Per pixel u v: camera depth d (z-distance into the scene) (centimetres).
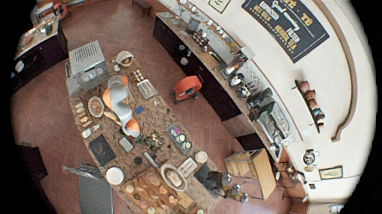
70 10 229.7
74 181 107.5
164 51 328.6
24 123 74.6
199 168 141.0
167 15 272.8
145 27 345.1
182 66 314.4
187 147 134.8
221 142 275.4
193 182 129.0
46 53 119.2
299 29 118.6
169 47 300.2
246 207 213.8
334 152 125.6
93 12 278.1
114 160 103.5
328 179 137.6
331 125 127.3
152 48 315.0
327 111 130.1
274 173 273.5
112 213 100.5
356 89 67.0
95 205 94.0
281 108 214.2
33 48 79.4
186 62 311.3
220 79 234.8
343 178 96.1
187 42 246.4
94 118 111.4
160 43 336.1
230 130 287.1
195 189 125.2
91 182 110.3
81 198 87.3
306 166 190.7
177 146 140.2
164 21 253.7
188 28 252.7
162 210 89.9
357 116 73.5
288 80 178.8
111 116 93.3
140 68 169.4
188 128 257.2
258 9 150.8
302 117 180.6
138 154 119.2
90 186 106.1
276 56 176.8
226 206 201.0
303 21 106.3
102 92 128.6
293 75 166.6
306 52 127.7
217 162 247.4
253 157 191.0
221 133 287.0
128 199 89.0
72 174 111.4
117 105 78.2
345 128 99.5
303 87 145.4
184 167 133.6
